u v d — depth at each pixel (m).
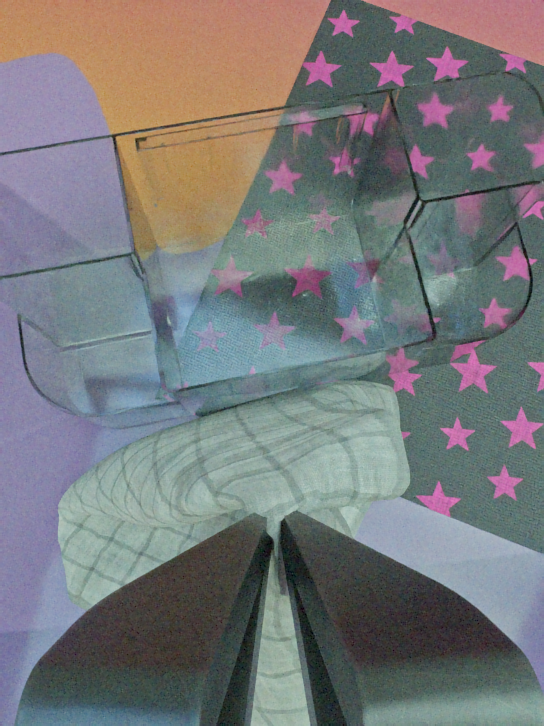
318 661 0.108
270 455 0.166
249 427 0.230
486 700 0.065
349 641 0.073
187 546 0.341
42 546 0.341
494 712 0.064
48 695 0.066
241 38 0.412
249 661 0.109
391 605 0.083
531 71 0.412
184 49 0.409
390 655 0.070
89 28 0.410
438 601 0.083
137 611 0.083
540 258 0.384
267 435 0.201
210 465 0.177
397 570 0.095
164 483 0.200
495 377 0.368
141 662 0.069
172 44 0.409
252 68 0.408
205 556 0.105
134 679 0.067
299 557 0.109
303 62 0.408
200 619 0.080
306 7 0.419
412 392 0.364
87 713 0.064
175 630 0.077
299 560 0.109
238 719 0.100
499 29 0.420
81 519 0.337
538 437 0.361
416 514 0.351
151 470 0.225
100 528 0.340
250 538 0.115
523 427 0.362
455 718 0.064
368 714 0.064
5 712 0.323
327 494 0.141
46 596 0.336
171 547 0.340
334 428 0.172
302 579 0.107
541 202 0.392
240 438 0.206
